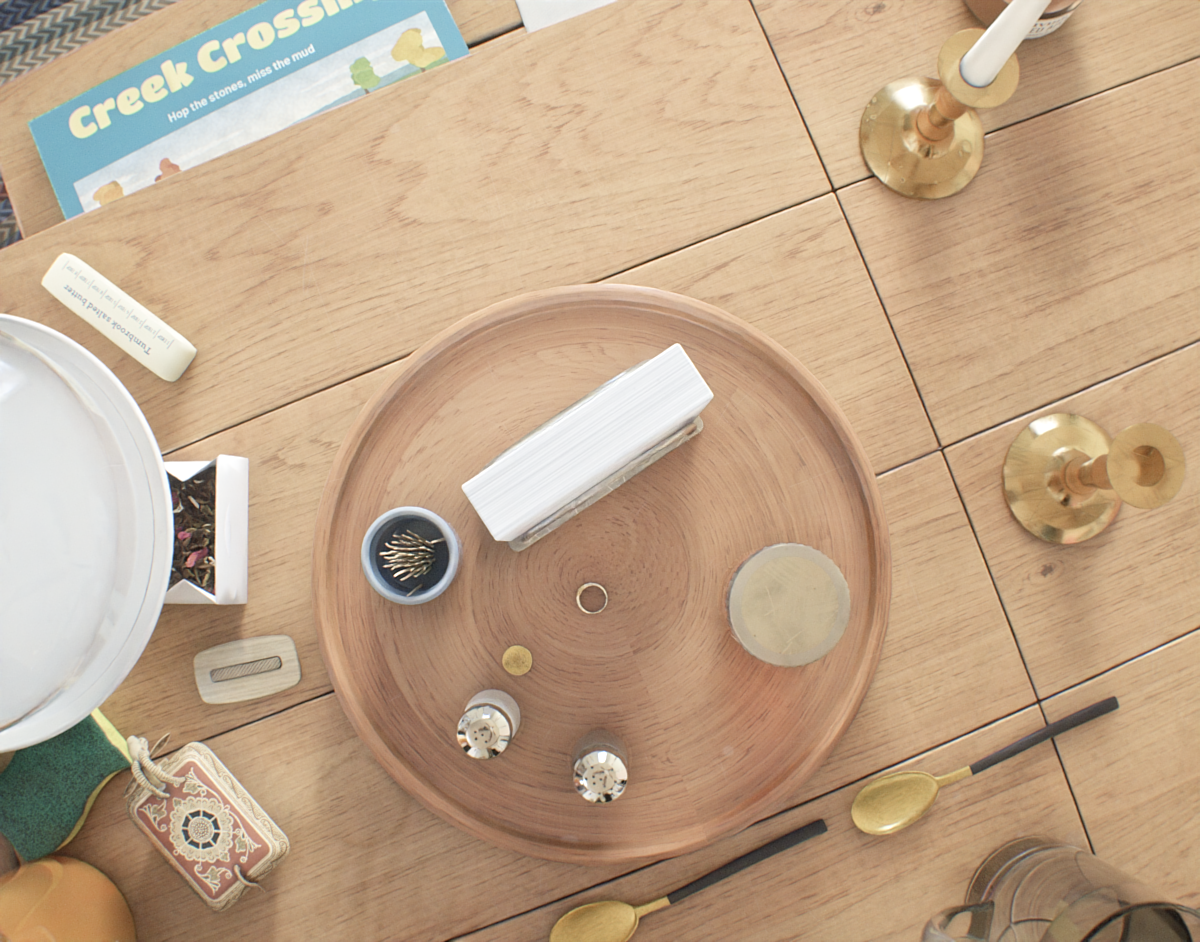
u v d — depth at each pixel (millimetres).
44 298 939
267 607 924
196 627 923
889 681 920
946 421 932
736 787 880
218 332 937
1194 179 944
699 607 888
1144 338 936
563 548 891
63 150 1203
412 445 896
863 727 918
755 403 897
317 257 941
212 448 932
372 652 886
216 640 923
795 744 882
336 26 1211
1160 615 923
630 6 953
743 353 899
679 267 940
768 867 911
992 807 914
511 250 941
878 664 921
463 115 948
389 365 936
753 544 891
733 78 949
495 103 948
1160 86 949
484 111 948
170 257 941
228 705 920
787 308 938
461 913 910
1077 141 946
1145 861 910
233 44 1210
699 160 945
